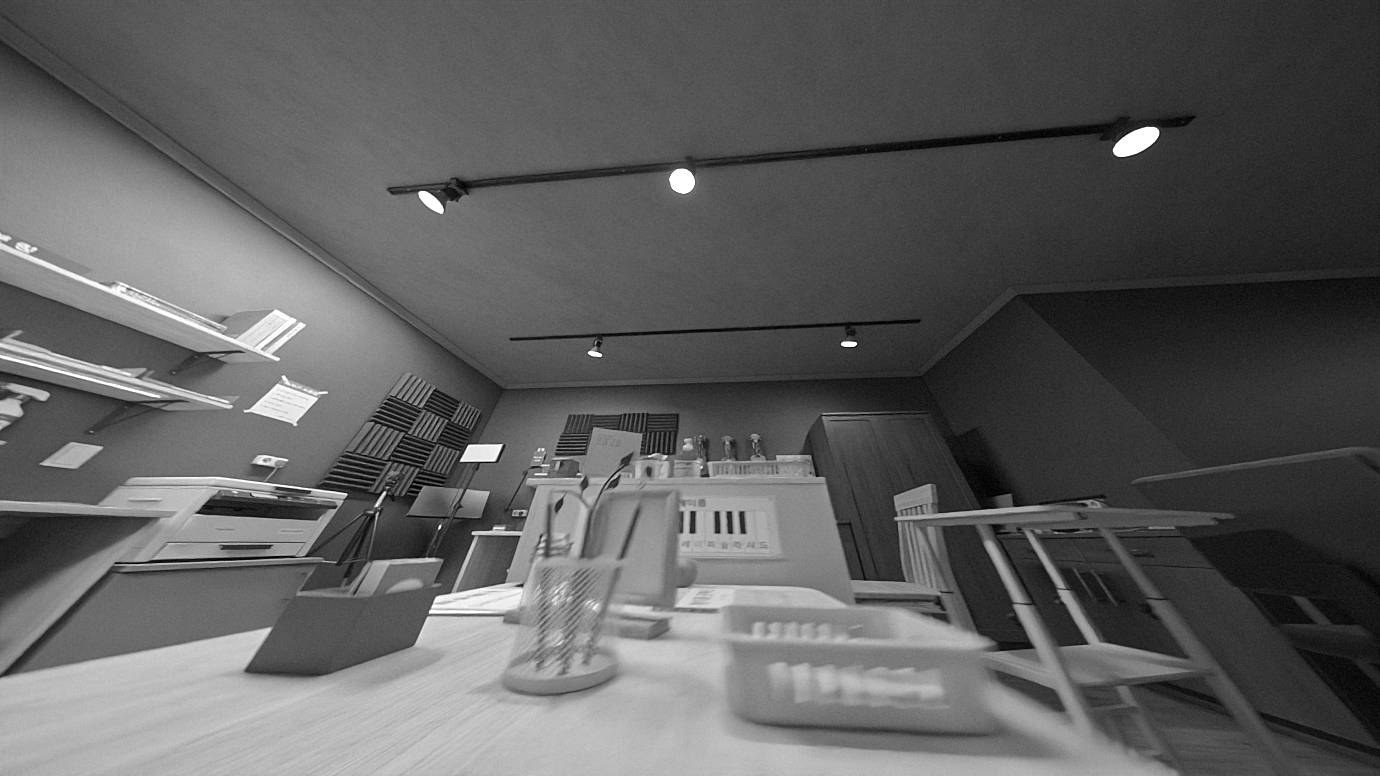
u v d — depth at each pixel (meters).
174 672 0.232
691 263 2.102
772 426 3.133
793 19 1.118
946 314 2.541
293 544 1.497
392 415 2.423
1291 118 1.360
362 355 2.270
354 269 2.180
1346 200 1.677
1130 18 1.107
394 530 2.438
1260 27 1.123
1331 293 2.014
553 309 2.536
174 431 1.476
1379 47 1.165
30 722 0.168
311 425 1.971
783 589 0.679
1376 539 0.609
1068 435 1.962
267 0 1.091
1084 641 1.467
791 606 0.288
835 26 1.132
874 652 0.181
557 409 3.495
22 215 1.170
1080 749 0.156
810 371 3.408
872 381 3.373
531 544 0.862
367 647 0.256
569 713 0.183
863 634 0.270
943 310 2.498
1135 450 1.647
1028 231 1.862
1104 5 1.081
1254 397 1.620
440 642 0.306
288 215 1.819
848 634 0.271
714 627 0.371
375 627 0.262
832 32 1.145
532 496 2.886
